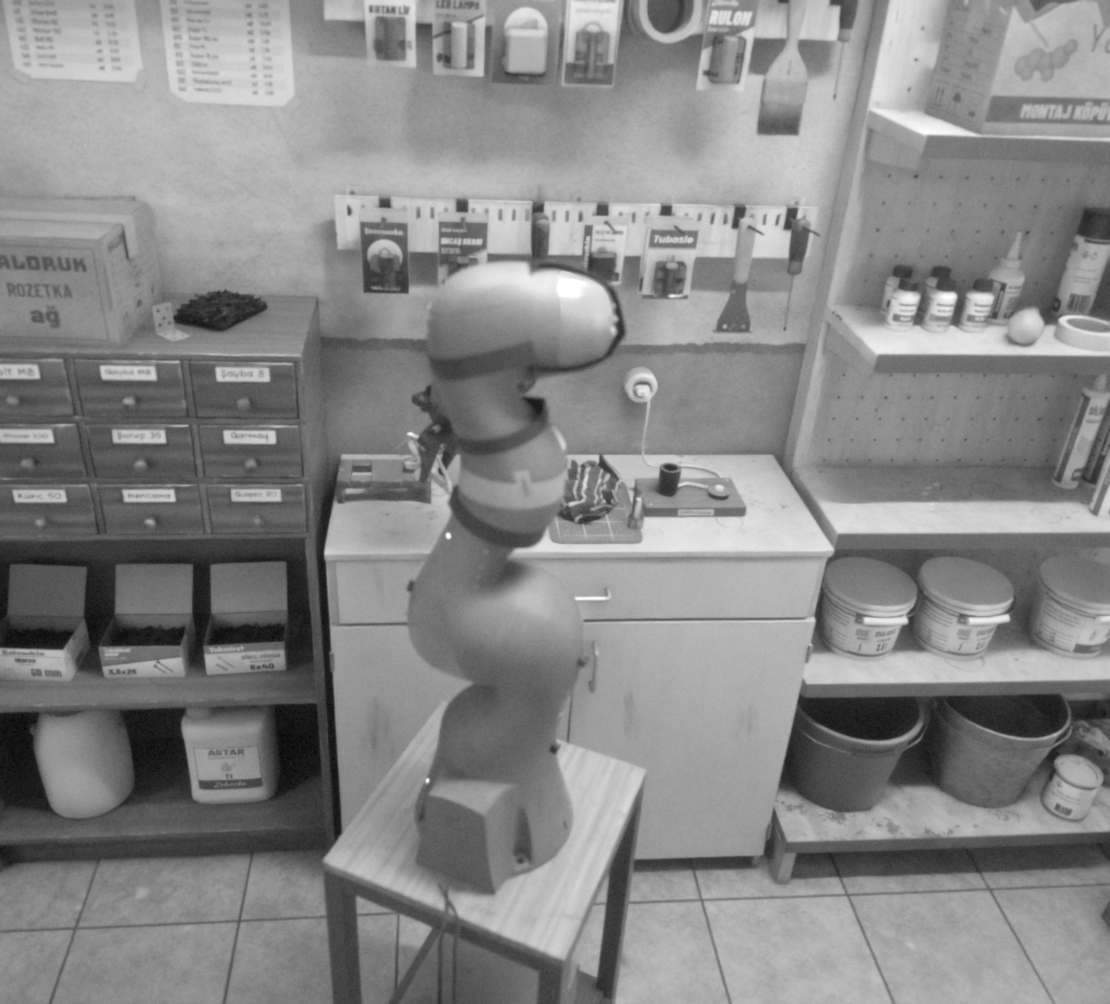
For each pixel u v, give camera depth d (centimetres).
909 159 167.3
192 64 172.4
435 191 186.4
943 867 235.9
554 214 190.4
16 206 171.7
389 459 199.3
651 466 210.1
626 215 187.7
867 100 180.1
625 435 215.6
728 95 182.6
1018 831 228.1
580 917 139.3
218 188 183.0
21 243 157.7
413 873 144.2
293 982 203.2
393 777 159.6
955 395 213.9
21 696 202.5
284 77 174.6
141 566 214.1
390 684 195.2
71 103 173.9
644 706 203.9
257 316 182.8
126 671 207.8
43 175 179.3
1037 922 224.0
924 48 178.4
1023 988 209.8
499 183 186.7
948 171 189.7
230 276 191.1
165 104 175.3
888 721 236.3
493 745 137.3
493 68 169.4
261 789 227.7
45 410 169.0
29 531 180.2
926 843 225.7
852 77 183.0
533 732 136.3
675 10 171.2
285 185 183.7
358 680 194.0
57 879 221.6
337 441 210.4
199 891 220.5
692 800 218.6
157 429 172.3
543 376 119.0
